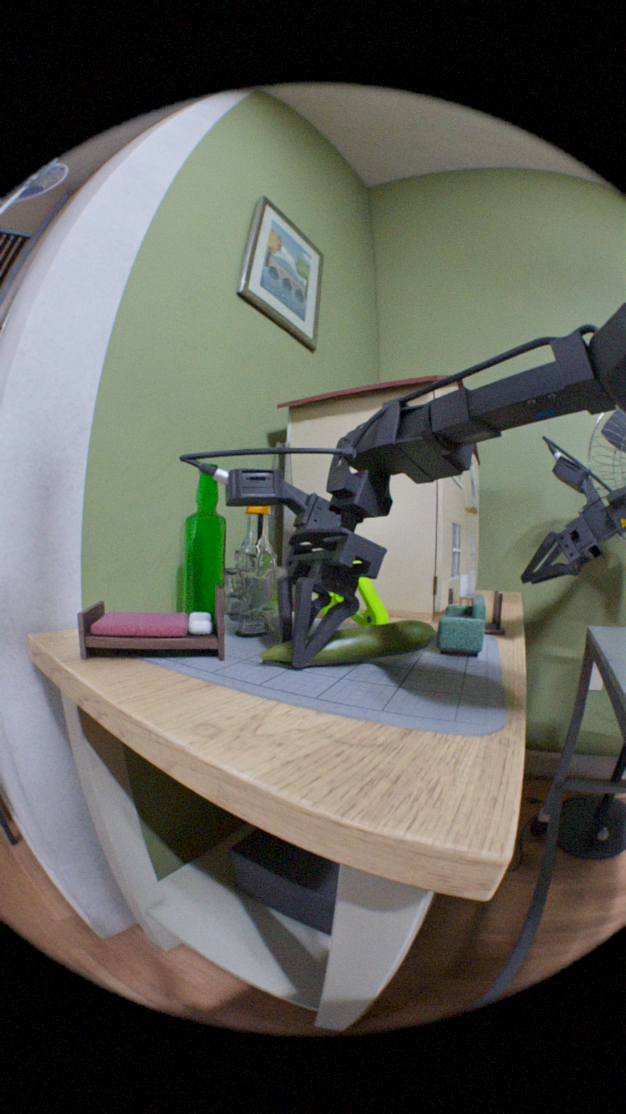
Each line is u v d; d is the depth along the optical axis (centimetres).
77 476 41.8
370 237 128.1
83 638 29.0
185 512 59.0
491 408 20.9
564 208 77.5
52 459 38.3
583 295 85.8
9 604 34.1
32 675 36.3
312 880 38.7
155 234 43.5
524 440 105.1
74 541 42.2
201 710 22.6
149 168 35.2
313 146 81.5
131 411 48.1
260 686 27.4
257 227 62.2
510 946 33.0
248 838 47.4
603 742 88.2
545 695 101.3
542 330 97.3
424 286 119.4
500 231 98.2
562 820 69.6
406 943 13.5
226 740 18.9
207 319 58.2
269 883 40.1
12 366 30.7
